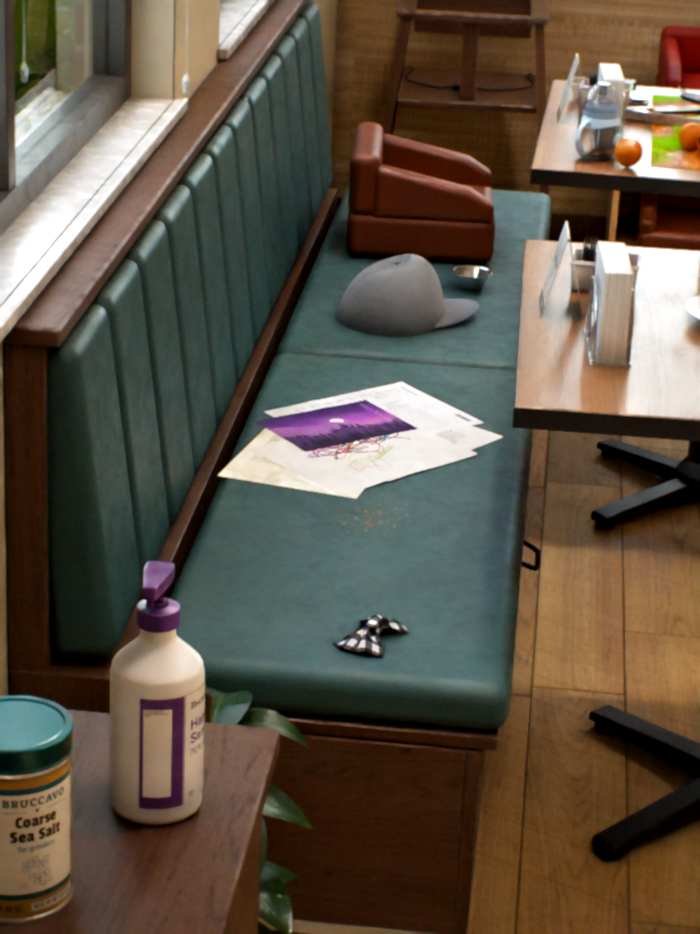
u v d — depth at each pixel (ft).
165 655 5.423
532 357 9.560
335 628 9.158
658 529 14.103
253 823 5.593
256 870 6.092
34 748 4.968
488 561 9.855
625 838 10.386
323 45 18.562
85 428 8.549
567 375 9.363
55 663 8.966
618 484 14.789
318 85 15.355
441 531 10.143
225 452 11.386
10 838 5.038
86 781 5.741
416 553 9.901
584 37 19.265
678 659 12.397
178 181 10.655
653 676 12.189
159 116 11.252
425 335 12.765
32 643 8.840
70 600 8.801
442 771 8.858
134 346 9.384
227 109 12.011
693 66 18.841
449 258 14.109
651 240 18.686
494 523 10.257
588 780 11.093
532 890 10.136
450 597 9.488
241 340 11.981
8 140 9.203
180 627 9.101
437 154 14.707
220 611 9.258
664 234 18.675
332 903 9.147
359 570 9.704
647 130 13.680
